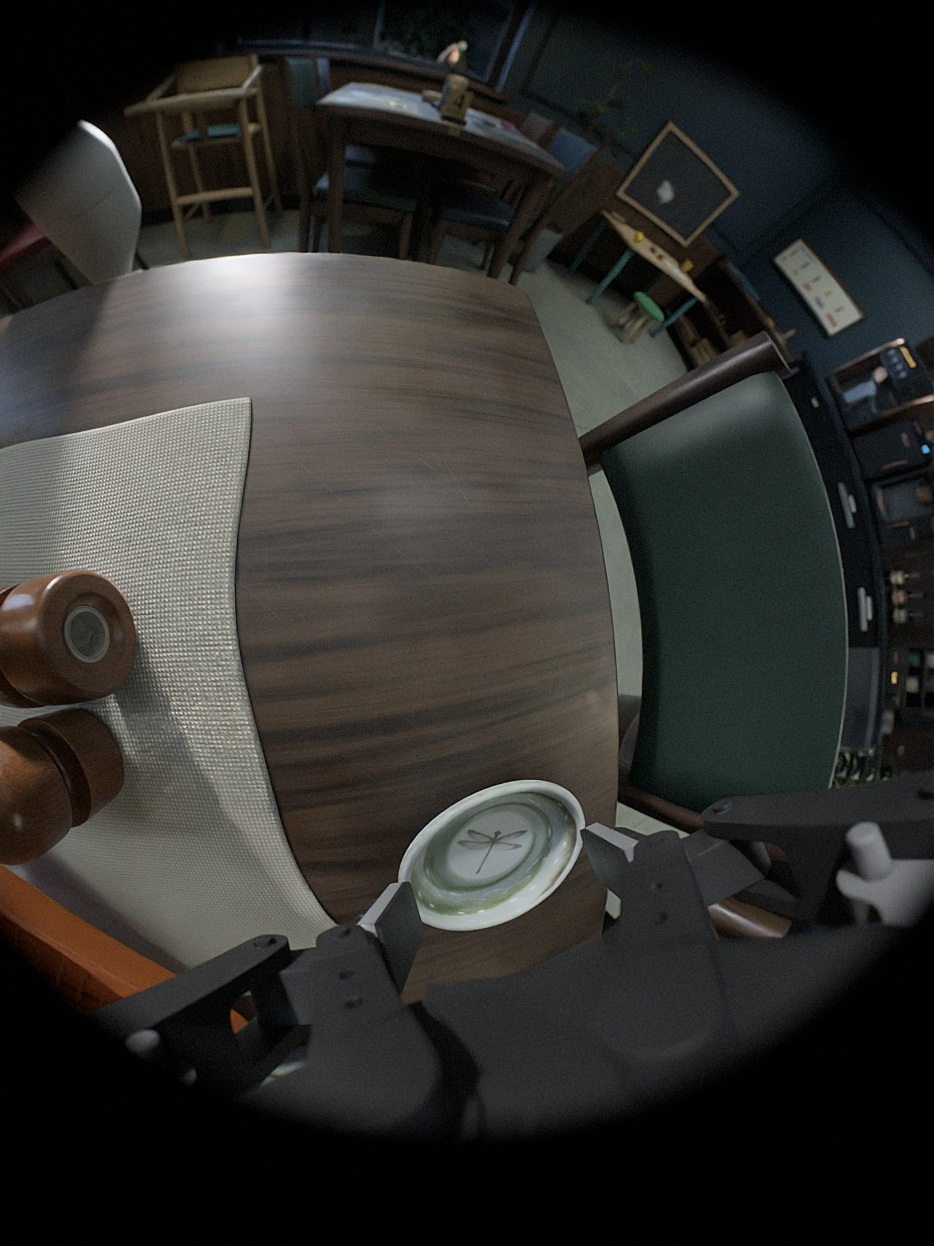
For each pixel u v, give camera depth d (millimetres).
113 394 86
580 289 1498
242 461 106
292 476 114
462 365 148
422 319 146
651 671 220
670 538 203
